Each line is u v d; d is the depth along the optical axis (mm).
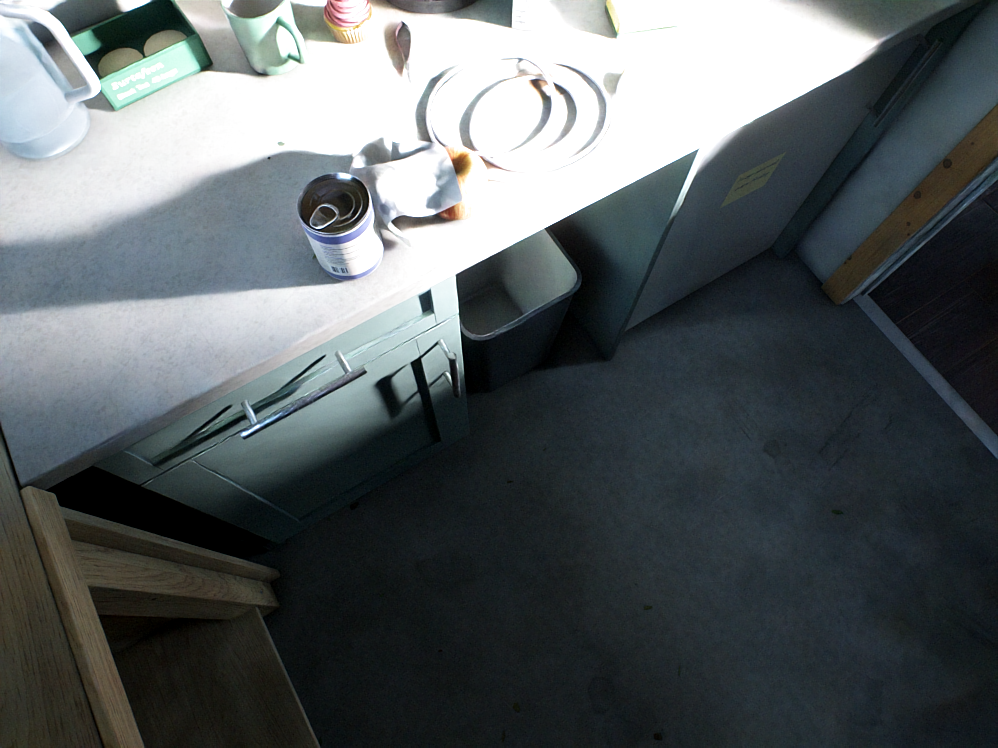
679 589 1477
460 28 902
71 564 659
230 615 1269
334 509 1425
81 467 695
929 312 1740
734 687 1401
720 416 1631
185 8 917
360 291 747
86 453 679
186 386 704
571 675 1411
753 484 1567
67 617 616
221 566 1185
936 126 1277
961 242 1822
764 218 1521
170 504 995
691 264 1510
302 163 815
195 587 1054
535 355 1579
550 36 896
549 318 1386
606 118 836
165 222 783
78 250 768
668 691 1399
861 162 1471
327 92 858
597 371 1676
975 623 1449
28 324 732
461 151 739
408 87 861
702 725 1374
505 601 1468
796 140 1219
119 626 1154
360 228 673
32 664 601
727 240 1507
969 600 1467
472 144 826
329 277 754
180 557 1029
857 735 1367
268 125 838
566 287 1407
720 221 1369
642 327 1723
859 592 1474
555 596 1472
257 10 853
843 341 1708
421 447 1419
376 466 1358
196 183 804
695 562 1499
